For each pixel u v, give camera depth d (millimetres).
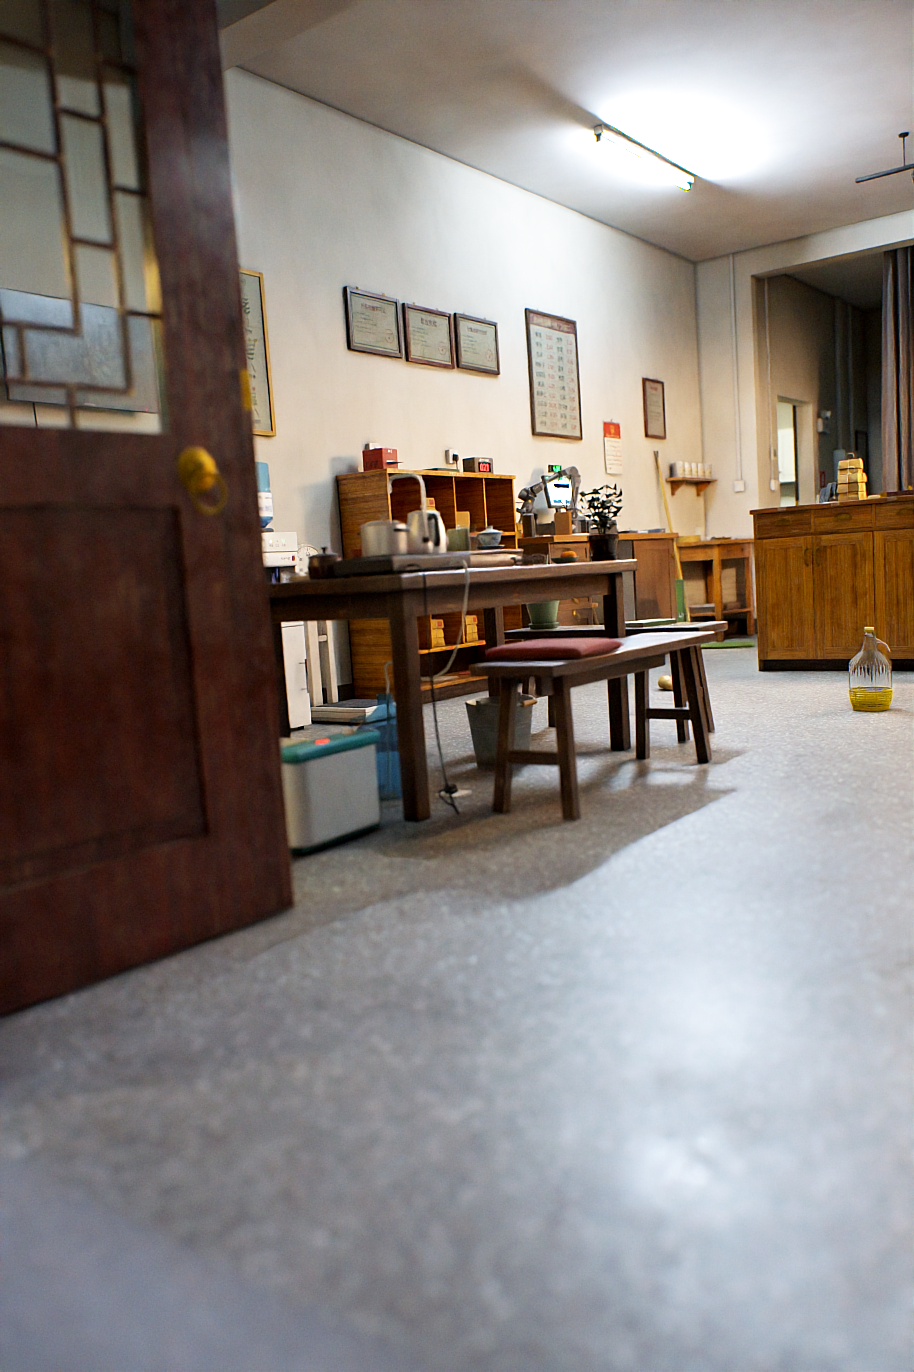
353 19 5002
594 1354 992
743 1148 1319
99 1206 1287
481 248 7024
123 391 2060
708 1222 1177
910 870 2392
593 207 7867
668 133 6591
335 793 2935
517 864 2654
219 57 2204
